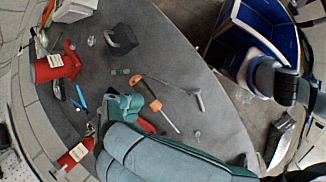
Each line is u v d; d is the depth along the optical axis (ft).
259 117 3.356
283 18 1.060
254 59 1.318
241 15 2.242
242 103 3.451
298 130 2.276
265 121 3.301
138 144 0.171
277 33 1.739
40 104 1.173
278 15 1.217
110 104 0.287
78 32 1.006
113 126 0.196
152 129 0.999
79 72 1.132
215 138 0.917
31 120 0.869
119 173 0.169
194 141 0.978
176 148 0.170
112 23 0.885
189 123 0.943
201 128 0.927
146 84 0.894
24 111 0.769
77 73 1.123
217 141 0.919
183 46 0.798
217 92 0.818
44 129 1.045
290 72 0.594
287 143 2.030
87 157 1.361
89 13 0.880
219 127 0.882
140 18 0.818
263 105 3.215
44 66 0.688
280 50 1.637
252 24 2.210
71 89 1.252
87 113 1.246
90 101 1.191
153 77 0.902
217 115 0.861
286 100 0.665
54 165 0.632
